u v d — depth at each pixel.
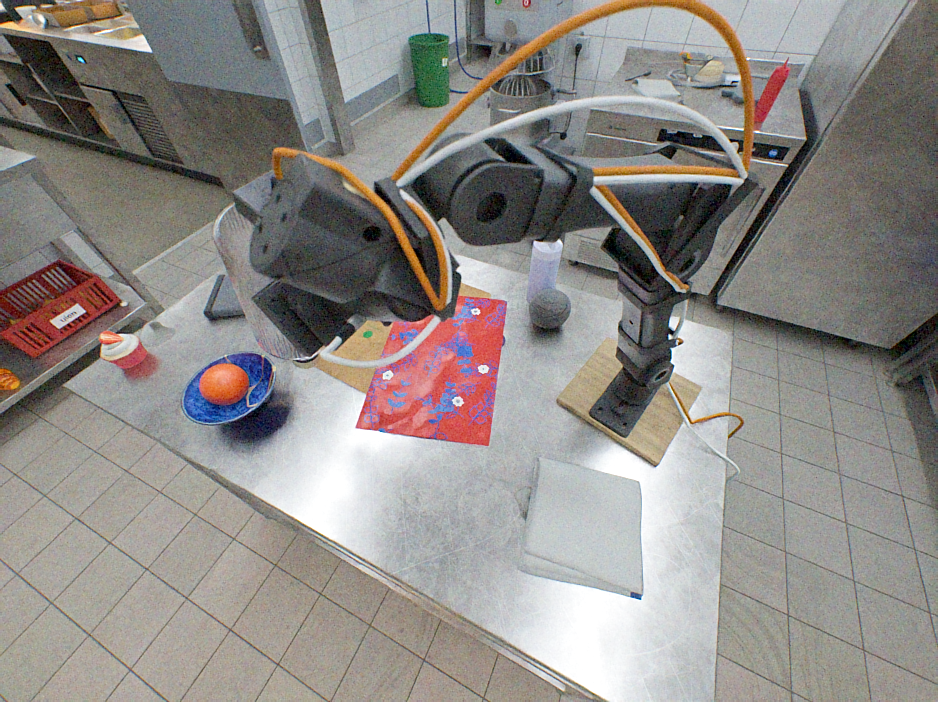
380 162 3.309
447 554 0.571
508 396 0.744
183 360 0.814
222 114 2.280
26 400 1.824
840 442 1.623
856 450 1.600
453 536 0.587
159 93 2.567
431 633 1.234
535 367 0.787
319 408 0.734
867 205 1.435
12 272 1.879
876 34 1.247
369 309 0.295
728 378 0.762
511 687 1.149
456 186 0.246
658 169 0.283
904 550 1.365
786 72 1.408
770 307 1.861
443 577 0.553
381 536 0.589
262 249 0.228
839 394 1.771
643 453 0.653
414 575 0.555
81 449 1.660
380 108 3.831
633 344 0.562
